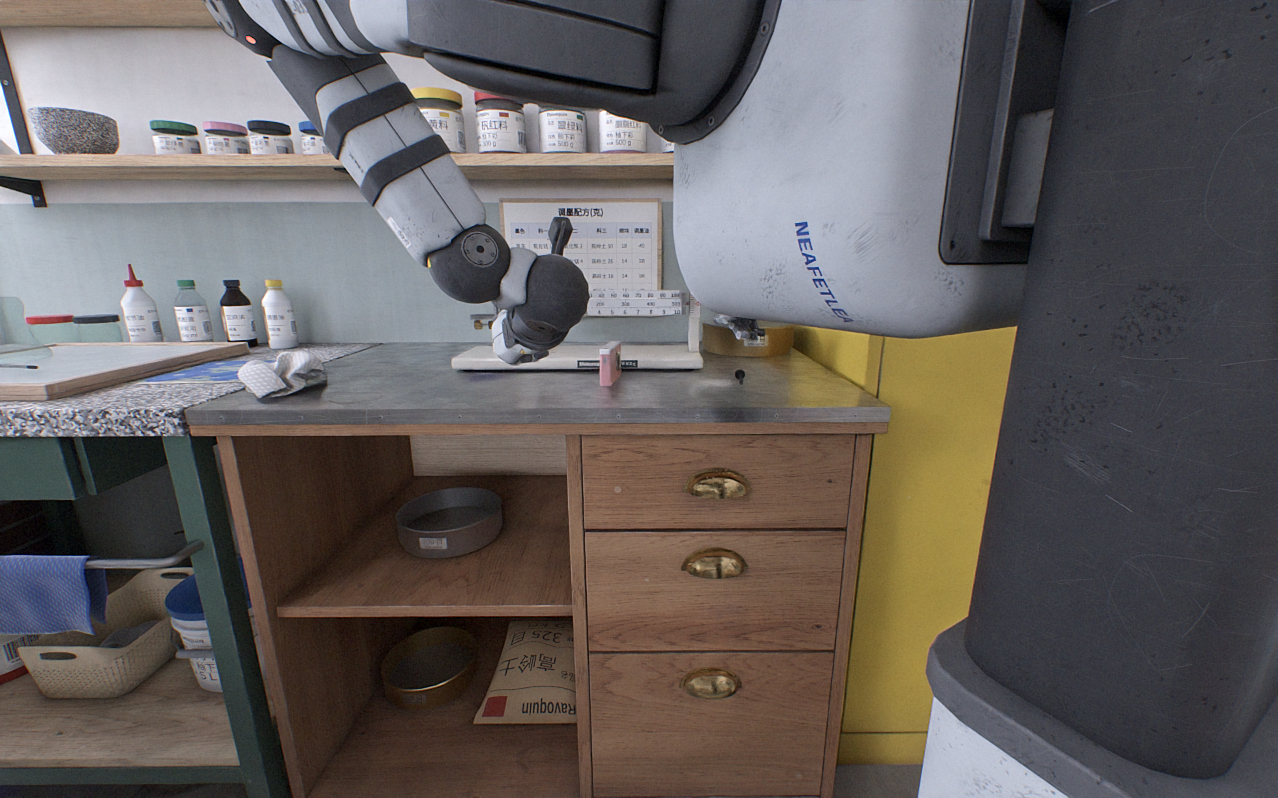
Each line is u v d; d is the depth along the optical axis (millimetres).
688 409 750
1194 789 178
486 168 1094
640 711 913
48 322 1218
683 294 985
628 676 895
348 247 1290
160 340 1272
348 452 1104
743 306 307
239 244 1287
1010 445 210
